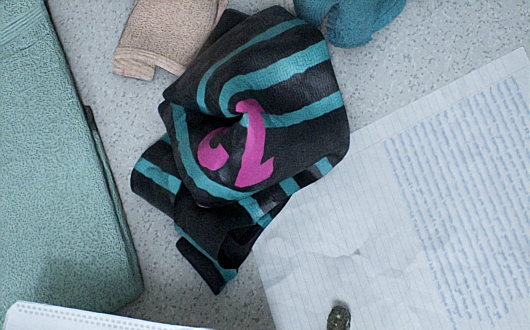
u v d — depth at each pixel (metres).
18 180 0.959
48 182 0.951
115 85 0.999
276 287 0.879
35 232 0.933
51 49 1.014
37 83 0.997
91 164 0.953
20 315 0.760
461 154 0.883
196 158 0.876
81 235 0.923
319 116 0.888
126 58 0.983
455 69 0.915
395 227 0.873
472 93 0.902
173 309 0.896
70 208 0.936
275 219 0.903
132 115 0.981
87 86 1.007
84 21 1.037
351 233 0.881
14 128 0.981
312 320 0.861
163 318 0.895
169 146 0.942
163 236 0.925
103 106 0.993
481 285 0.836
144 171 0.928
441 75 0.916
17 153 0.970
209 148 0.866
